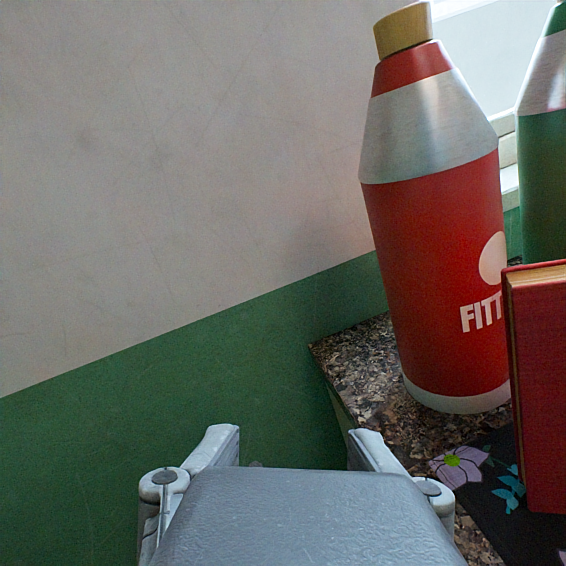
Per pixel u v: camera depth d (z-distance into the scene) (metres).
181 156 0.489
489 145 0.290
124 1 0.423
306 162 0.530
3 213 0.461
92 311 0.525
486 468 0.327
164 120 0.470
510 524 0.283
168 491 0.102
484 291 0.331
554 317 0.211
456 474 0.330
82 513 0.627
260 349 0.607
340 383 0.494
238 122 0.492
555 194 0.403
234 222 0.533
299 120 0.509
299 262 0.577
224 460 0.129
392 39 0.291
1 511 0.590
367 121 0.328
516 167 0.697
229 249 0.544
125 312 0.537
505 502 0.298
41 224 0.475
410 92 0.288
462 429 0.372
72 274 0.503
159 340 0.561
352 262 0.596
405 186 0.303
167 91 0.461
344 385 0.488
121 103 0.453
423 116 0.286
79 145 0.457
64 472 0.594
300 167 0.530
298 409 0.665
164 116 0.469
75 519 0.628
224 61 0.465
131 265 0.518
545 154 0.394
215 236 0.533
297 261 0.575
